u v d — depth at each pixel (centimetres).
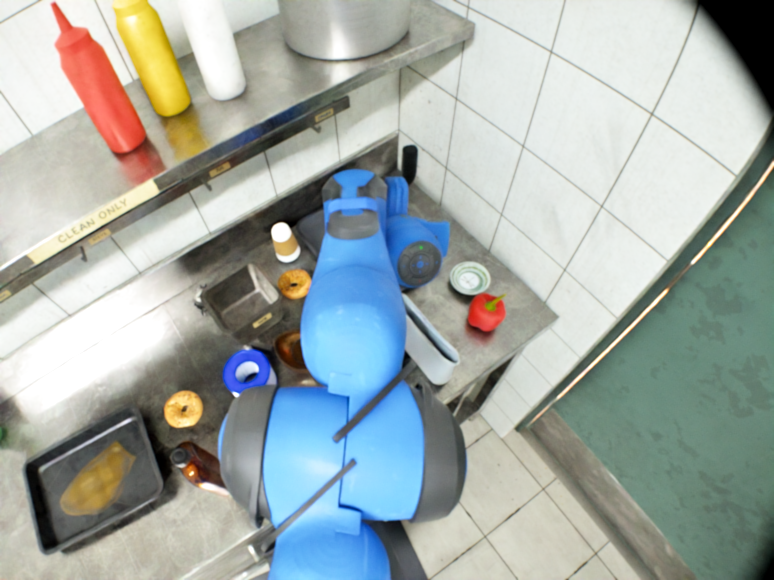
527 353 124.3
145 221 95.8
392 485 33.5
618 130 63.9
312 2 59.2
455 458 34.2
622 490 134.2
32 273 86.9
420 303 106.8
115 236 94.1
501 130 86.5
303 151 106.4
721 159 51.7
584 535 154.4
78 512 92.1
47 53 61.0
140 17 51.8
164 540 88.0
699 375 85.9
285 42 71.1
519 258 104.6
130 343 111.0
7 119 64.5
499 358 98.0
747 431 79.9
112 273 101.0
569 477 162.9
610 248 78.5
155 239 101.0
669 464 108.0
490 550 156.6
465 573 154.1
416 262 62.7
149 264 105.5
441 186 116.6
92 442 99.4
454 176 109.2
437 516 35.2
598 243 80.5
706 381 84.8
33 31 57.4
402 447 34.0
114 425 100.2
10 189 62.2
